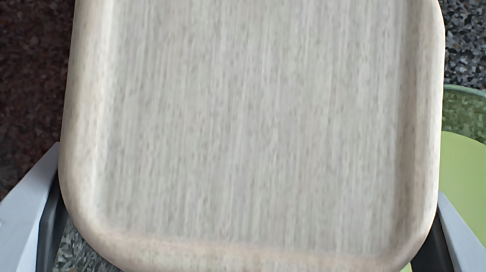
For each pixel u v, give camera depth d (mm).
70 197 222
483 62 512
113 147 227
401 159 234
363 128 235
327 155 233
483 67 511
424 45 238
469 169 423
